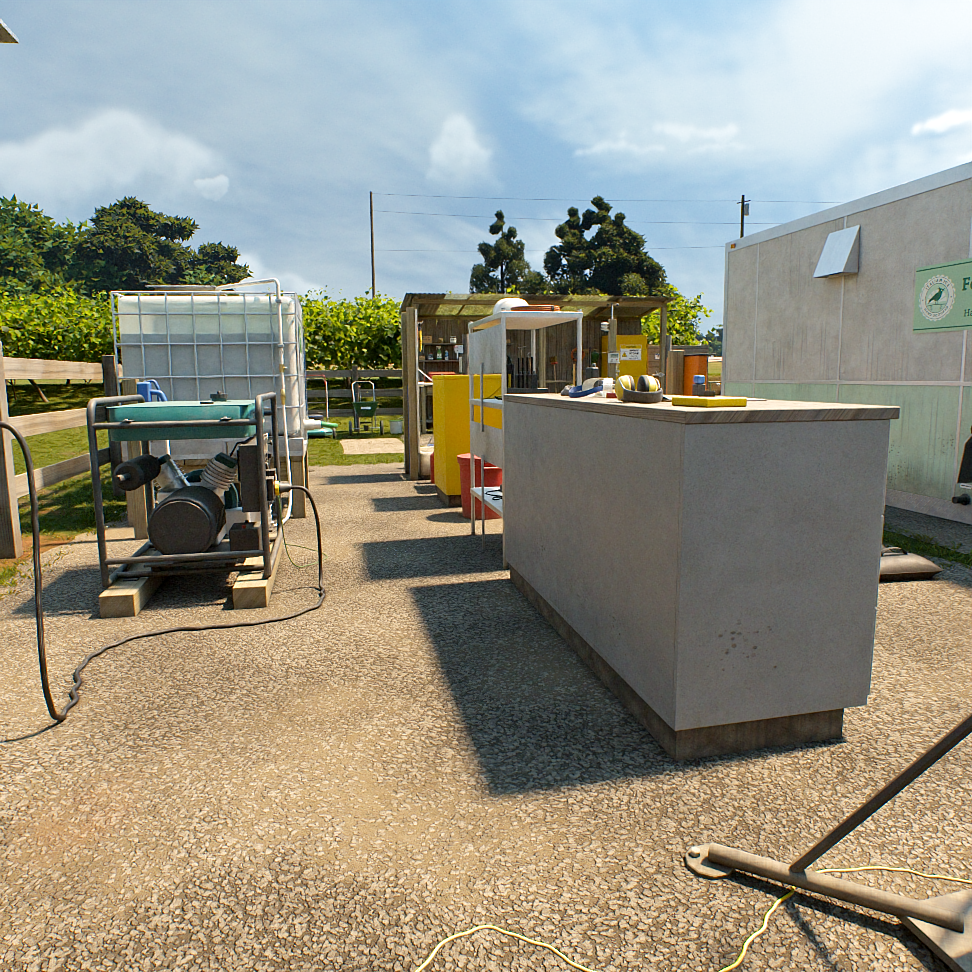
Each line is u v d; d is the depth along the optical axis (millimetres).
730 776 1755
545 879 1400
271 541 3907
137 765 1827
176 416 3079
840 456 1780
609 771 1789
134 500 4419
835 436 1769
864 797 1651
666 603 1809
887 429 1799
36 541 1937
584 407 2331
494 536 4471
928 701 2133
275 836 1540
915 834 1509
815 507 1785
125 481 3085
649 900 1337
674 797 1671
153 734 1991
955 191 4632
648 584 1910
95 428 2960
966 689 2207
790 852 1464
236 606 3088
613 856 1466
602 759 1846
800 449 1753
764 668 1820
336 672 2417
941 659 2447
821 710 1877
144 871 1424
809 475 1769
